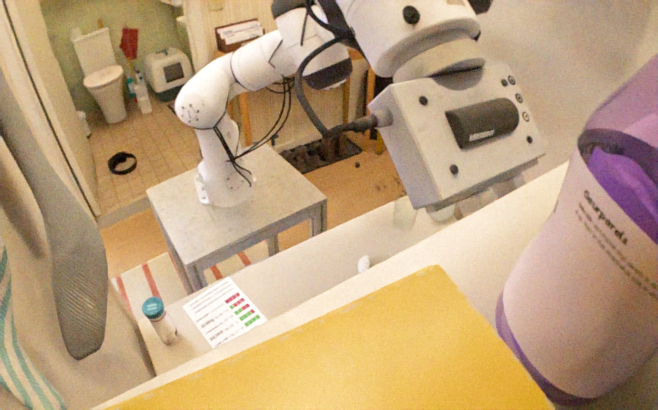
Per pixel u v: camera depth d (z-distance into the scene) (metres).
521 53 0.482
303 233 2.005
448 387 0.086
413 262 0.172
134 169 2.493
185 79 3.070
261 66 0.728
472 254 0.174
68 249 0.265
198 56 1.712
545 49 0.438
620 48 0.323
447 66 0.198
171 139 2.713
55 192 0.258
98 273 0.308
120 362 0.444
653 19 0.251
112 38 2.856
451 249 0.176
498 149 0.221
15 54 1.199
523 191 0.203
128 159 2.593
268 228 1.029
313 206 1.069
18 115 0.216
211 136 0.892
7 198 0.258
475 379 0.087
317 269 0.715
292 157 2.294
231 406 0.086
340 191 2.206
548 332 0.110
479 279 0.164
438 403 0.084
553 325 0.108
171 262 1.923
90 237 0.300
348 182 2.256
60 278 0.253
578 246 0.091
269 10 1.708
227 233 1.007
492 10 0.480
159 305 0.559
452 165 0.207
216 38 1.659
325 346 0.095
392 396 0.086
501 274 0.166
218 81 0.797
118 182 2.419
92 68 2.827
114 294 0.588
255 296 0.684
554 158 0.528
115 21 2.749
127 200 2.283
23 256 0.257
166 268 1.900
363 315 0.100
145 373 0.573
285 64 0.718
